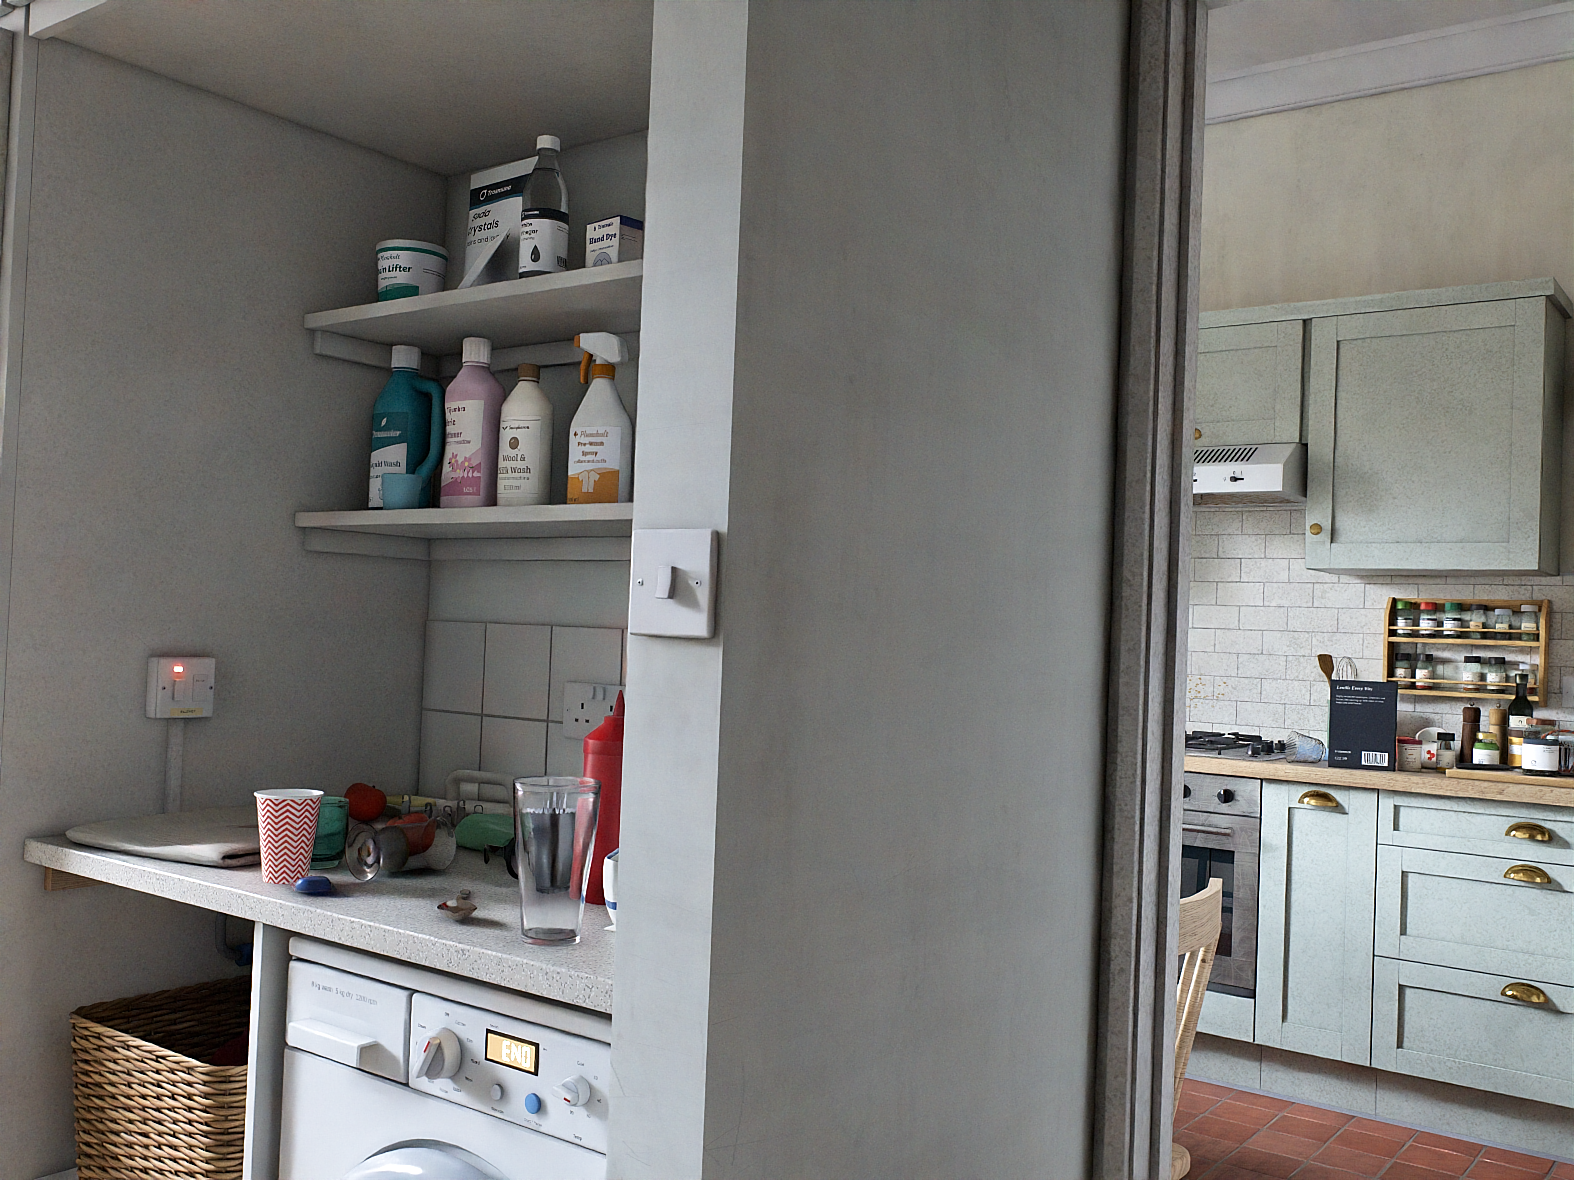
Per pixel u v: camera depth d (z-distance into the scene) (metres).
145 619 2.037
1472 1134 3.596
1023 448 1.514
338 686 2.300
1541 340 3.746
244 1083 1.689
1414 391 3.935
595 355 2.014
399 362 2.254
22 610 1.899
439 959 1.404
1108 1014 1.666
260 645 2.186
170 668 2.033
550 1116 1.369
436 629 2.417
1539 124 4.071
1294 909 3.824
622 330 2.158
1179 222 1.727
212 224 2.110
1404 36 4.175
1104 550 1.684
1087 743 1.655
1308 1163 3.404
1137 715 1.670
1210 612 4.570
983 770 1.455
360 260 2.321
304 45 1.914
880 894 1.302
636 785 1.160
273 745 2.207
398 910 1.534
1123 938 1.665
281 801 1.647
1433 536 3.890
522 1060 1.393
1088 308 1.637
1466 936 3.572
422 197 2.419
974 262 1.422
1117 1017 1.663
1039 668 1.552
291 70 2.004
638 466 1.173
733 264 1.122
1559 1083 3.430
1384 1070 3.726
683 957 1.123
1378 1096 3.732
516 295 1.953
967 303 1.412
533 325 2.147
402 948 1.437
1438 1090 3.647
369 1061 1.532
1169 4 1.698
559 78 1.995
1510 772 3.601
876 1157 1.304
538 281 1.924
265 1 1.780
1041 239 1.539
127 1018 1.957
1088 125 1.629
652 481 1.163
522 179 2.173
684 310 1.151
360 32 1.864
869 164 1.267
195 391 2.093
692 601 1.121
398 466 2.225
